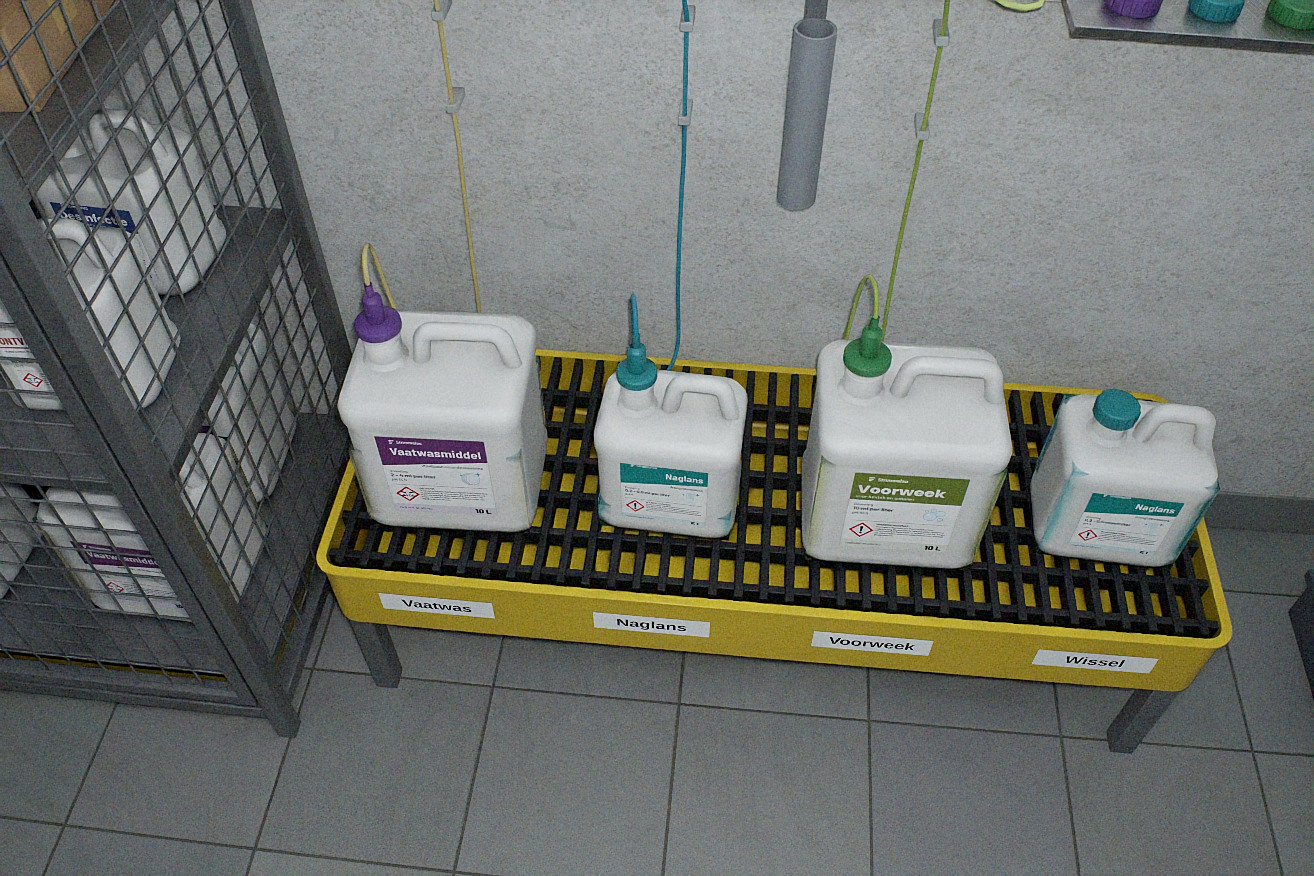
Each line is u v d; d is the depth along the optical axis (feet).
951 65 4.485
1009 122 4.654
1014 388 5.658
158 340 4.522
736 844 5.330
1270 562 6.356
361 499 5.203
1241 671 5.903
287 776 5.556
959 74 4.511
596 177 5.094
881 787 5.509
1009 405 5.660
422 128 4.984
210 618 4.809
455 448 4.616
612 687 5.875
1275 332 5.362
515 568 4.953
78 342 3.521
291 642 5.718
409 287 5.740
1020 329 5.527
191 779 5.544
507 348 4.540
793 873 5.237
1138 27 3.840
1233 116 4.513
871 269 5.337
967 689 5.854
